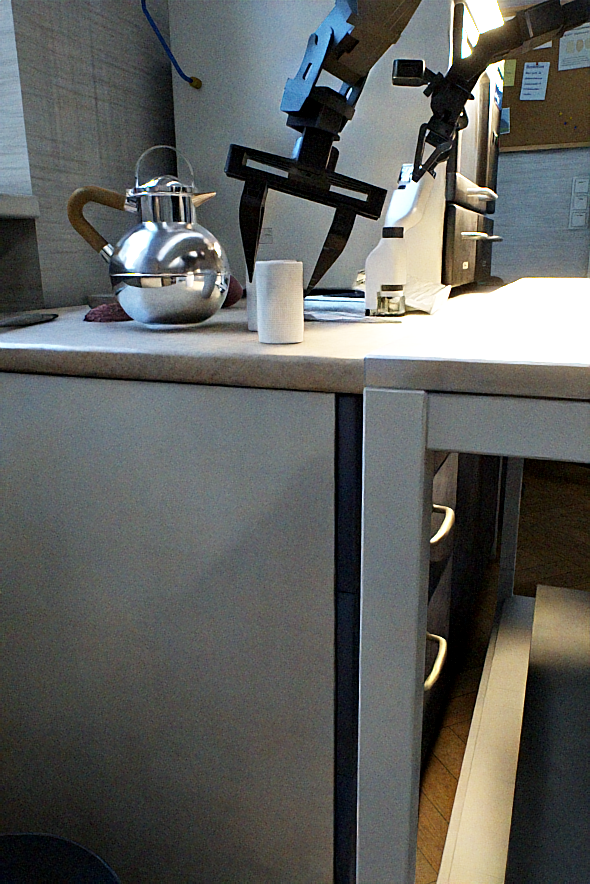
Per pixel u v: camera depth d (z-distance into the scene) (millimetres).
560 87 2997
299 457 605
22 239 1170
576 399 312
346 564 617
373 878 417
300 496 614
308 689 666
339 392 577
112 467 684
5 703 839
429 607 1020
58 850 683
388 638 370
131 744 776
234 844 757
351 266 1302
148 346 648
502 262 3278
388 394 335
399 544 353
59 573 749
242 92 1293
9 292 1209
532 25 975
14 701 832
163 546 686
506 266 3276
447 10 1135
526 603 1500
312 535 620
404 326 808
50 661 790
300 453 603
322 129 617
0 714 848
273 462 616
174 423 644
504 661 1287
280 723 690
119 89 1322
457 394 326
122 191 1359
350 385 566
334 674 653
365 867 417
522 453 321
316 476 603
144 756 774
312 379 577
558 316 526
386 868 411
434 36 1151
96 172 1282
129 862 831
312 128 622
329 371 569
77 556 733
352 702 655
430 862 1038
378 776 396
